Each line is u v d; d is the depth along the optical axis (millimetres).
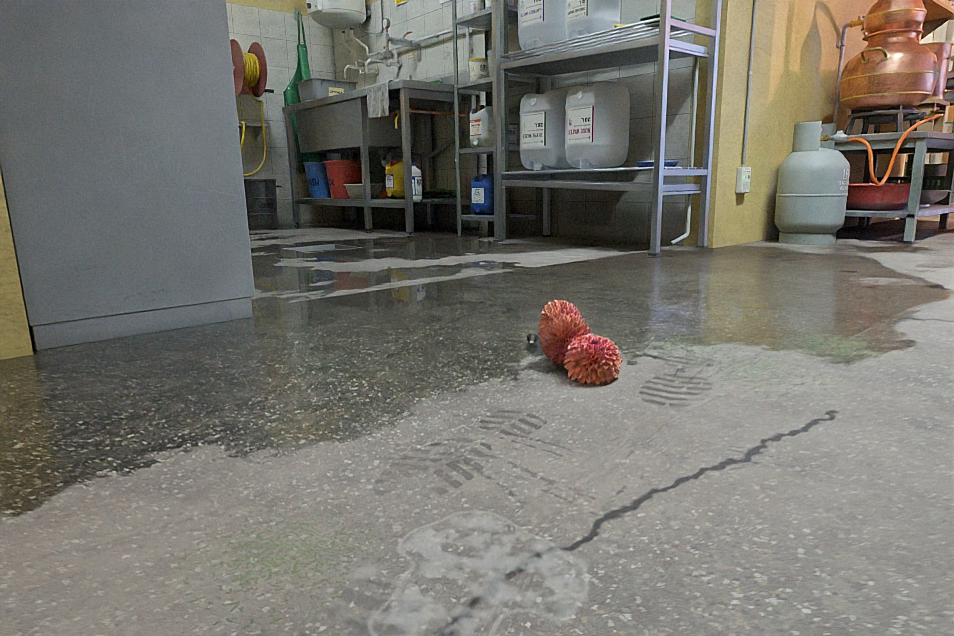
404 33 4312
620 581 496
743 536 555
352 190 4177
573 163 2976
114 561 534
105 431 820
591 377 969
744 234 3019
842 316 1415
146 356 1181
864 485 643
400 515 600
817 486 642
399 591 489
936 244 2827
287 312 1567
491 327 1368
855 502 610
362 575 509
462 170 4074
